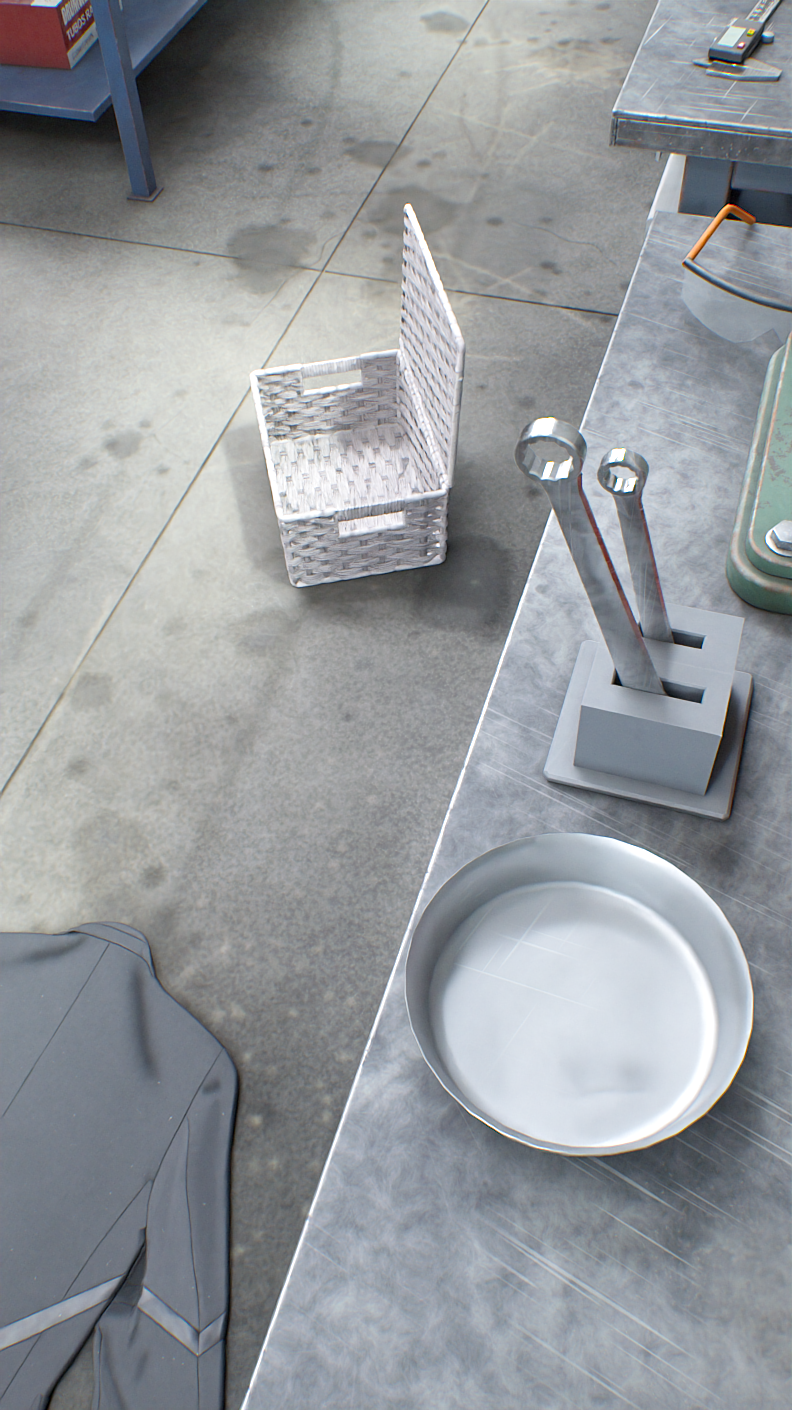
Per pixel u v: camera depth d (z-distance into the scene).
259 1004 1.471
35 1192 1.334
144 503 2.029
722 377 0.839
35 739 1.741
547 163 2.651
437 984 0.566
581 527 0.522
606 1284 0.488
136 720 1.747
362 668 1.791
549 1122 0.526
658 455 0.792
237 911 1.551
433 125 2.773
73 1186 1.336
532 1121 0.526
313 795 1.656
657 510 0.761
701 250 0.935
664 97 0.983
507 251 2.447
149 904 1.562
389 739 1.709
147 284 2.424
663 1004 0.557
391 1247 0.500
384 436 2.101
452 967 0.572
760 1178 0.511
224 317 2.345
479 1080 0.538
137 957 1.505
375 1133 0.529
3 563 1.954
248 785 1.670
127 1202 1.322
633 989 0.562
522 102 2.823
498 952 0.576
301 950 1.514
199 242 2.511
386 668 1.789
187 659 1.814
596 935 0.580
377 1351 0.476
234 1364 1.233
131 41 2.694
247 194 2.619
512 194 2.578
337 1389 0.469
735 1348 0.472
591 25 3.053
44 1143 1.366
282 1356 0.477
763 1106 0.530
